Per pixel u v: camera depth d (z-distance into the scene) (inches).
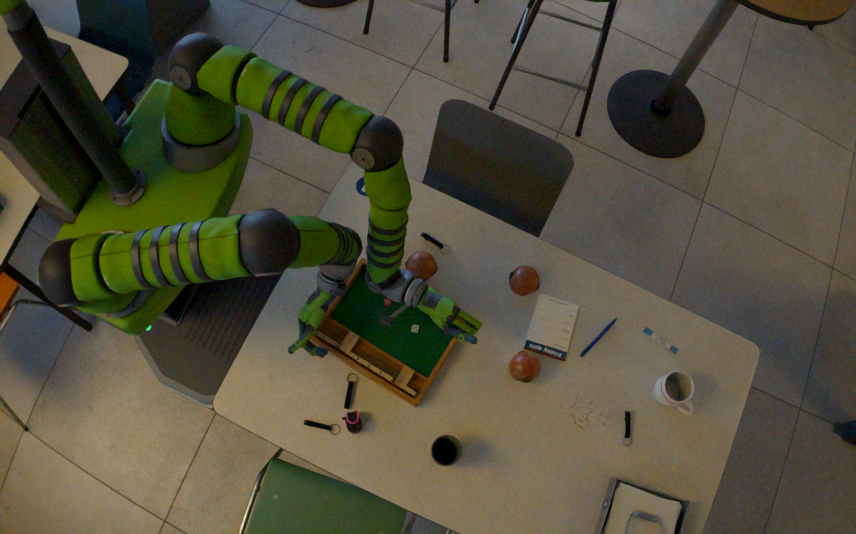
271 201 94.81
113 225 48.35
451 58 107.89
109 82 65.22
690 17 120.62
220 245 37.35
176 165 50.48
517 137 70.13
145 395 82.96
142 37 76.20
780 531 92.61
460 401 61.70
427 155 101.49
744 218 108.19
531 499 59.99
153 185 49.99
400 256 55.67
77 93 36.79
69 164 44.75
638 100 110.54
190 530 78.72
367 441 59.05
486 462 60.35
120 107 76.61
